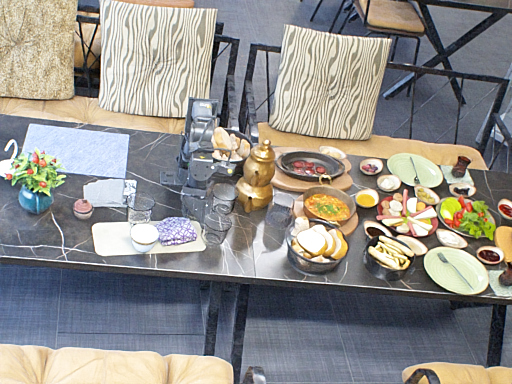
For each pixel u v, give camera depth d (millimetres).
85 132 2748
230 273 2337
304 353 3119
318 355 3126
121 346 2967
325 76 3344
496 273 2570
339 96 3392
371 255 2467
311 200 2638
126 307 3125
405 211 2725
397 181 2848
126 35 3195
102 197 2469
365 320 3332
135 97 3282
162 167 2679
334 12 5771
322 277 2403
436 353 3262
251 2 5622
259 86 4705
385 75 5142
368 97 3425
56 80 3236
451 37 5833
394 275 2426
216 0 5533
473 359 3277
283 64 3332
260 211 2596
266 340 3134
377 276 2444
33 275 3161
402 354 3220
